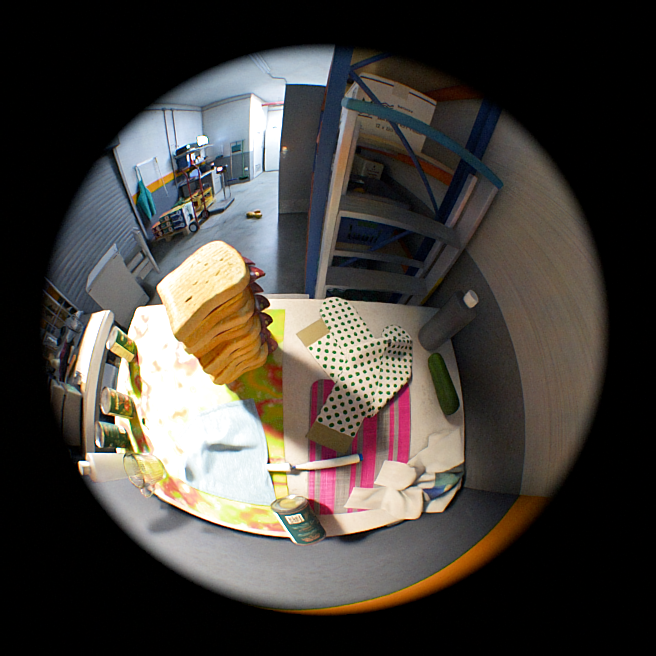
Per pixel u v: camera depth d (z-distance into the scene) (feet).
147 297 4.024
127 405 0.577
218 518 0.457
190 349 0.548
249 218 6.660
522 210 0.418
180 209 4.657
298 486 0.740
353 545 0.507
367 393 1.053
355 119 0.408
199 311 0.473
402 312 1.398
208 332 0.581
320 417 0.966
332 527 0.572
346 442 0.905
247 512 0.559
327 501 0.693
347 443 0.902
